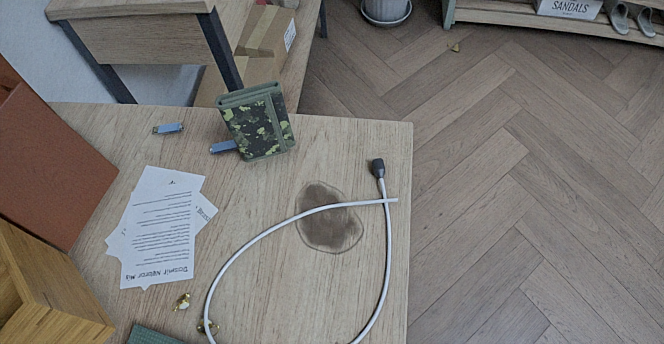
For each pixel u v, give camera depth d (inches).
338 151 18.67
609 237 44.81
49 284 12.62
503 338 40.30
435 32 64.24
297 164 18.45
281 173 18.26
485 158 51.51
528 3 63.78
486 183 49.65
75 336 13.07
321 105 57.85
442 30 64.40
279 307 15.19
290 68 50.06
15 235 12.98
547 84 57.33
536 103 55.62
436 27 64.86
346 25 66.42
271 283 15.69
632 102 54.84
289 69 49.98
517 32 63.36
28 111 14.11
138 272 16.18
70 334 12.78
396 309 14.87
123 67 32.12
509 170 50.39
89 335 13.73
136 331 14.26
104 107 21.25
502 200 48.32
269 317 15.02
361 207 17.12
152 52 25.09
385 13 63.25
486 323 41.22
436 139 53.51
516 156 51.36
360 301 15.11
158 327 15.03
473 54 61.21
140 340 14.08
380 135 18.98
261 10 50.35
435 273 44.36
